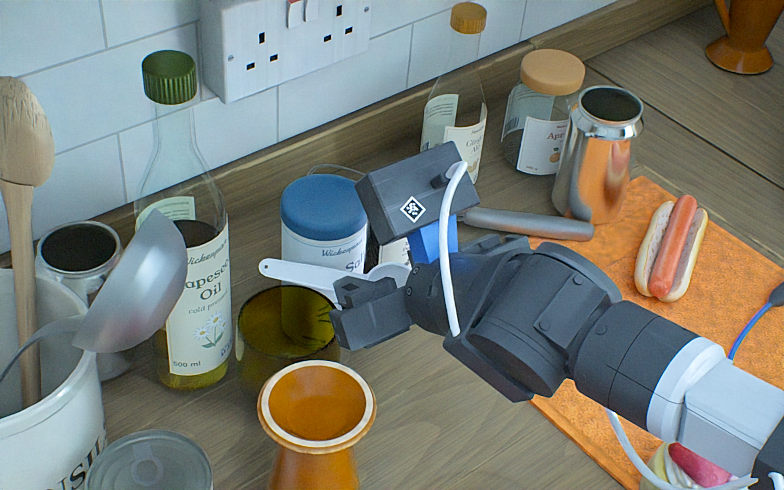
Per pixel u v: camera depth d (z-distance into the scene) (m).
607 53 1.297
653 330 0.591
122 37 0.860
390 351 0.937
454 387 0.914
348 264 0.871
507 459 0.865
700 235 1.021
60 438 0.690
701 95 1.247
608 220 1.058
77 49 0.841
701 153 1.170
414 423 0.884
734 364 0.950
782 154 1.177
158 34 0.880
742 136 1.196
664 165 1.151
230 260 1.003
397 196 0.717
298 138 1.049
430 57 1.111
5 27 0.794
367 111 1.088
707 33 1.342
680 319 0.984
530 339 0.614
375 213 0.726
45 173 0.674
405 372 0.922
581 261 0.627
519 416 0.897
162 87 0.704
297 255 0.863
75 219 0.935
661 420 0.577
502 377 0.644
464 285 0.681
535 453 0.871
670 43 1.321
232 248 1.015
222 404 0.884
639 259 0.995
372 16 1.024
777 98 1.252
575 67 1.070
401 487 0.839
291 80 1.003
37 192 0.894
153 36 0.878
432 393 0.907
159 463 0.708
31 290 0.724
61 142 0.880
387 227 0.717
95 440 0.733
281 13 0.902
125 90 0.891
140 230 0.612
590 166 1.011
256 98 0.988
